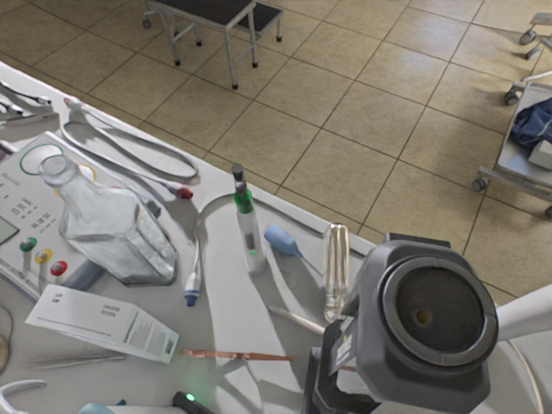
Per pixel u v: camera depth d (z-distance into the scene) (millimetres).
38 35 2199
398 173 1662
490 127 1797
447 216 1545
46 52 2128
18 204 486
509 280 1398
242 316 452
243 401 405
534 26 2034
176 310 457
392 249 126
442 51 2099
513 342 433
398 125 1811
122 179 509
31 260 445
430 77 1988
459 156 1708
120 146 590
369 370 111
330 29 2218
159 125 1832
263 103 1903
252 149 1747
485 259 1443
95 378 419
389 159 1704
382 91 1936
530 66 2012
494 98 1899
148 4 2376
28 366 428
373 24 2238
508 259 1442
